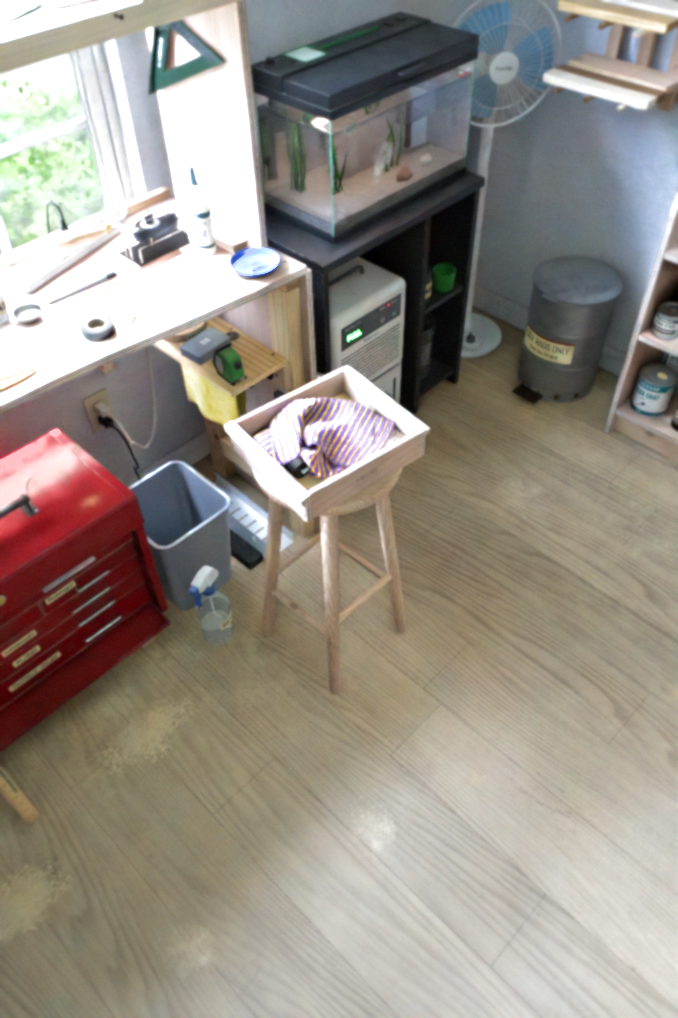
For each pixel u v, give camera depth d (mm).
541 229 2585
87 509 1611
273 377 1813
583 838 1637
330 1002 1448
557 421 2516
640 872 1590
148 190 1827
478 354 2743
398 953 1500
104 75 1667
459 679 1895
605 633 1974
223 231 1663
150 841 1651
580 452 2418
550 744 1778
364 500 1454
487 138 2314
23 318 1482
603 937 1511
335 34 1921
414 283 2223
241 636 1991
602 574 2100
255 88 1819
